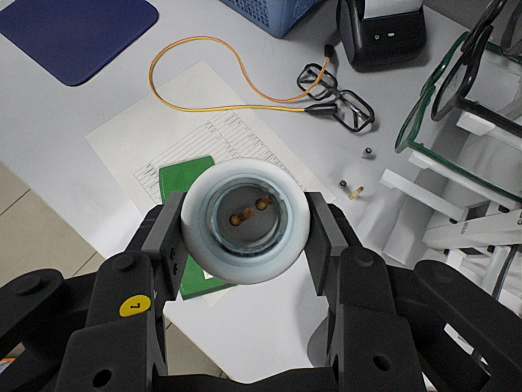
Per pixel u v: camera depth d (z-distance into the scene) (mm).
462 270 305
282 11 360
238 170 91
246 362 296
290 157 364
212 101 388
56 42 411
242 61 408
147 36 421
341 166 362
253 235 125
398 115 384
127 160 362
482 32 164
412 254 310
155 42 417
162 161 362
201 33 423
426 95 214
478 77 403
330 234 82
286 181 90
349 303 58
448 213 264
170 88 394
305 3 394
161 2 440
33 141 369
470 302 59
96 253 1144
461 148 347
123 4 433
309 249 98
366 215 343
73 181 354
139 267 65
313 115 383
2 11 427
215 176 89
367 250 74
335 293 74
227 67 405
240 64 401
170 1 441
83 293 64
